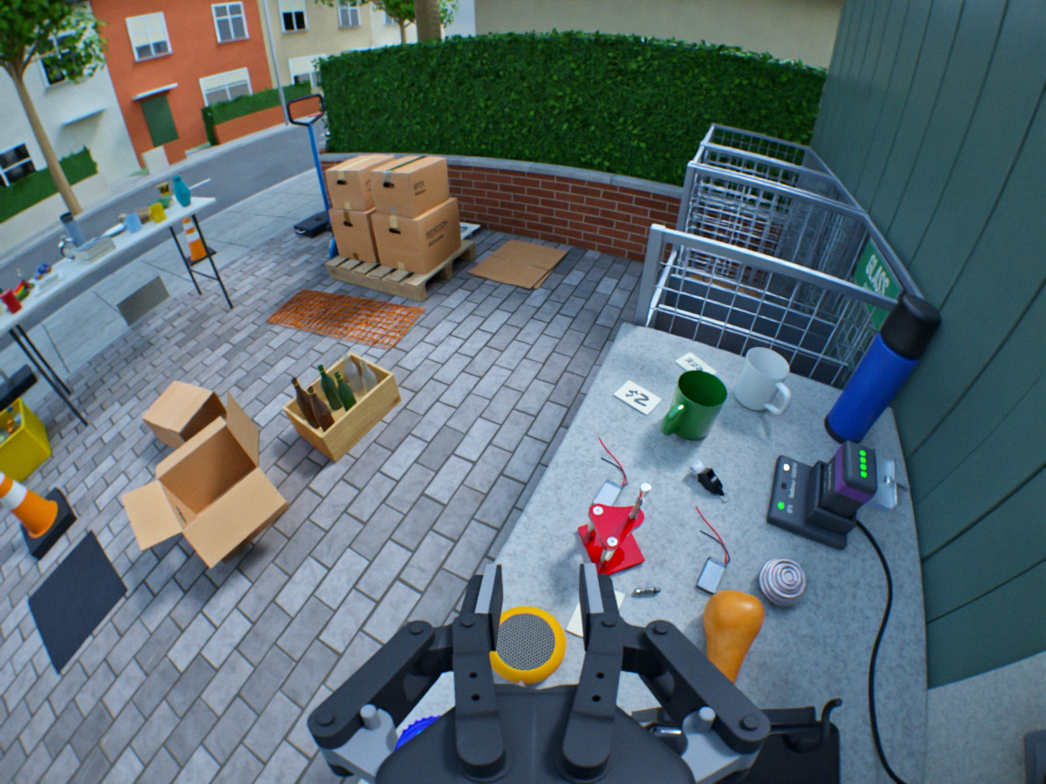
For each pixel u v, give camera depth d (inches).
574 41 80.18
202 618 38.72
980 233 16.89
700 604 16.18
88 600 36.24
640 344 29.87
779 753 7.59
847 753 10.12
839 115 51.22
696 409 21.38
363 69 105.46
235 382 71.66
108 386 70.13
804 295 55.55
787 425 23.89
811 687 12.59
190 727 28.54
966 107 17.62
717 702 3.58
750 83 70.26
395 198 80.82
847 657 13.23
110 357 78.23
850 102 45.34
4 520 41.42
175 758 25.45
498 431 64.10
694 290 43.80
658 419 24.54
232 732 29.44
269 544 47.91
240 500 42.98
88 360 77.31
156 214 66.41
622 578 17.39
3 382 65.55
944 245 21.06
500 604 6.62
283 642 38.48
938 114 21.81
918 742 9.51
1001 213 14.83
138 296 89.67
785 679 13.08
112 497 49.72
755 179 40.60
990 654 8.99
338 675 36.52
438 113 107.28
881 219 33.01
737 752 3.06
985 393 15.03
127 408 65.24
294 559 46.78
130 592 38.96
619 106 86.94
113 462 55.02
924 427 20.23
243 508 42.82
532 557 18.27
